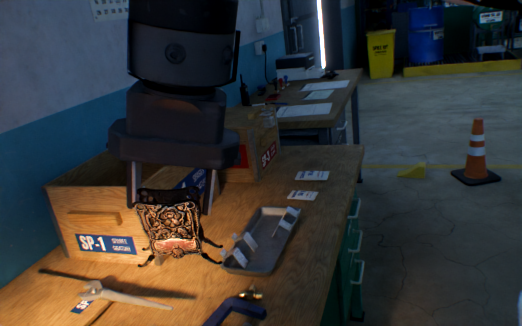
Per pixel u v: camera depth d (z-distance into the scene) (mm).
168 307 764
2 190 1039
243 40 2558
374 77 6872
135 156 355
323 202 1189
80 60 1290
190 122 346
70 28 1251
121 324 824
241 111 1532
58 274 1033
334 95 2245
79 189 985
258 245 1019
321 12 6224
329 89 2411
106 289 867
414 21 6646
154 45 303
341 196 1208
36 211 1136
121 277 981
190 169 1150
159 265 1001
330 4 6136
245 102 2311
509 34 6918
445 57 6991
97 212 984
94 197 980
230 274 928
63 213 1036
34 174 1130
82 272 1026
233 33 331
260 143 1404
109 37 1415
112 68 1429
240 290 870
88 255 1070
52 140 1188
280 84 2611
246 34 2605
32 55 1123
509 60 6021
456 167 3205
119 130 356
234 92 2422
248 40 2637
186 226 400
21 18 1089
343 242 1279
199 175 1202
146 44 306
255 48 2740
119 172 1304
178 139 352
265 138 1394
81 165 1148
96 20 1352
